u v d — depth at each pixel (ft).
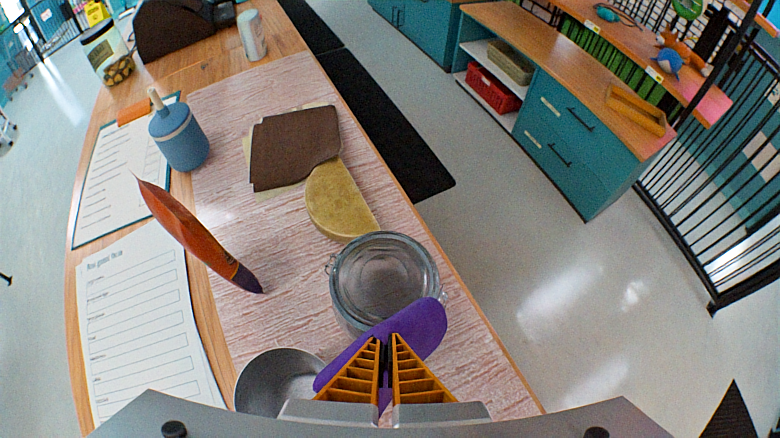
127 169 1.426
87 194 1.322
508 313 4.163
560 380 3.636
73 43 9.798
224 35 2.226
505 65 5.245
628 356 3.755
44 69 8.698
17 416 2.102
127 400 0.820
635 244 4.794
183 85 1.850
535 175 5.492
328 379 0.538
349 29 8.068
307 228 1.300
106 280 1.076
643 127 3.645
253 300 1.122
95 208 1.277
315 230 1.297
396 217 1.346
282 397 0.917
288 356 0.840
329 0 9.295
